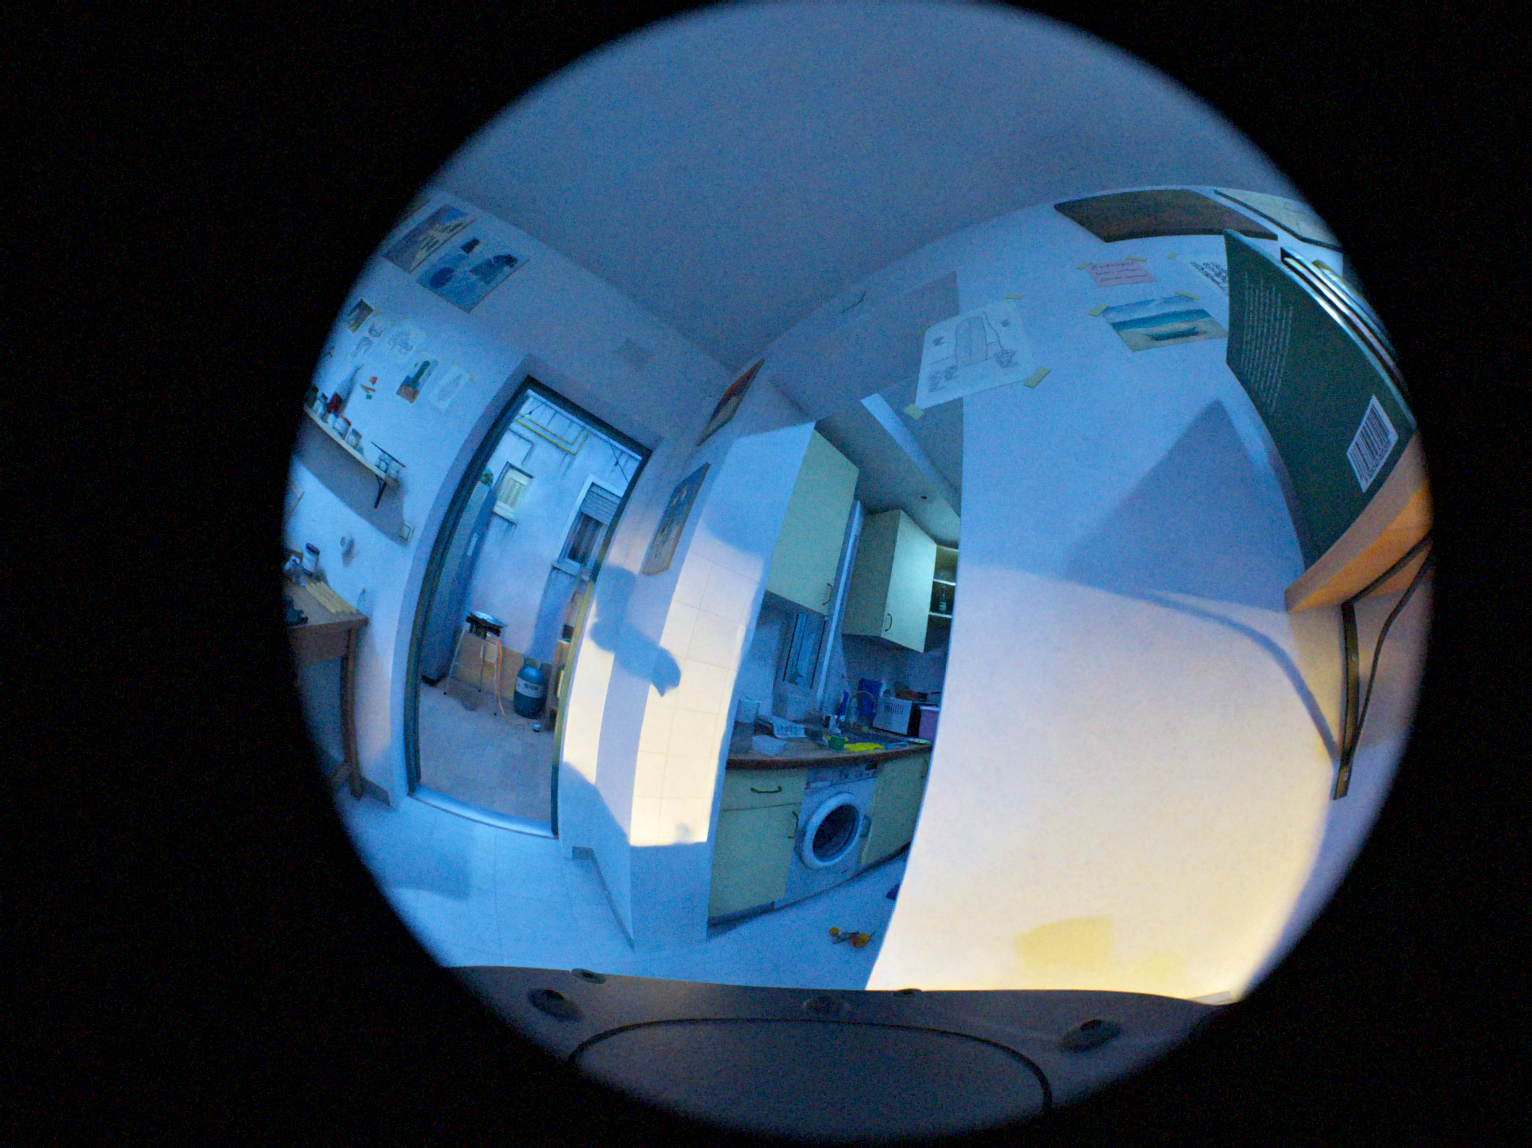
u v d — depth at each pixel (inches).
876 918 39.39
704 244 35.00
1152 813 5.27
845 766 55.78
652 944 17.77
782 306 48.63
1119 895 4.38
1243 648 5.15
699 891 26.69
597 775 36.15
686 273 40.41
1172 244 8.80
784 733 58.49
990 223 26.31
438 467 19.50
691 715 32.80
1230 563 6.19
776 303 48.02
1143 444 9.51
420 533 17.53
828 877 48.38
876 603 85.62
